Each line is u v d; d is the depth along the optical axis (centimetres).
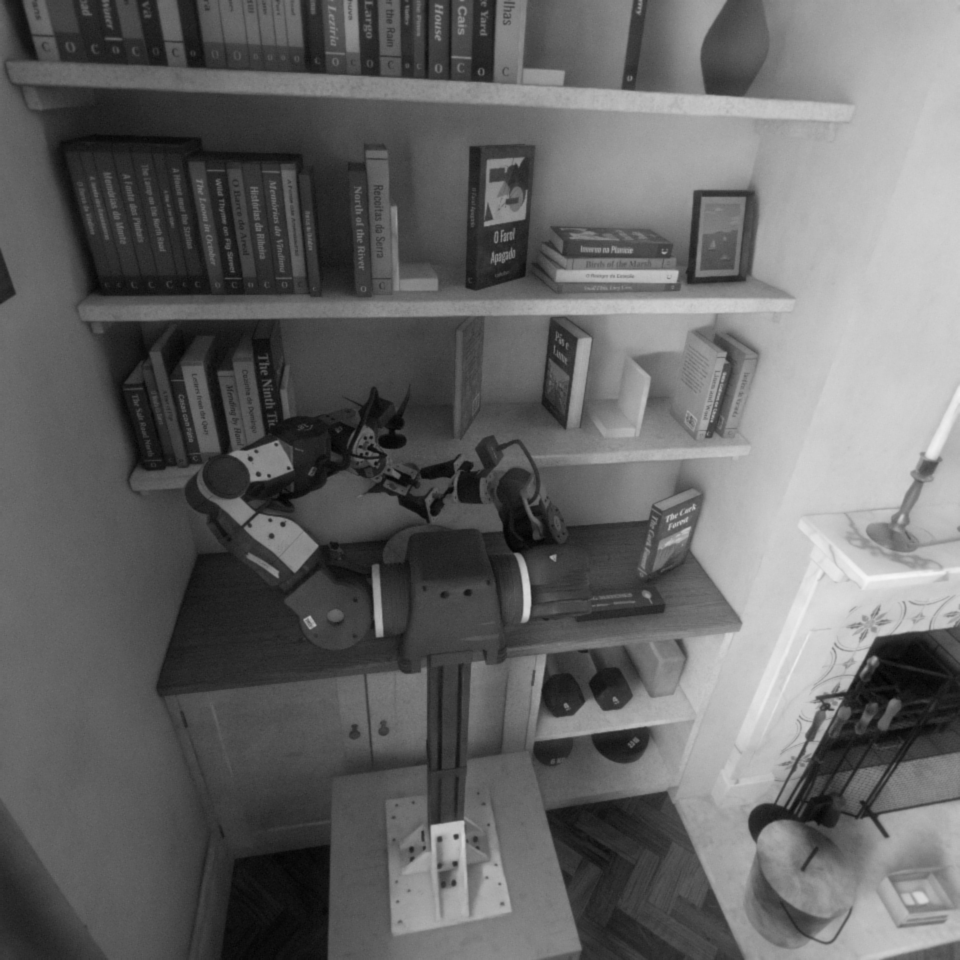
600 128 120.4
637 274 115.1
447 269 124.9
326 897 158.8
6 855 52.9
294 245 101.7
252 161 94.5
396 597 81.2
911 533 123.8
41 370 85.4
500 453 103.8
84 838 89.2
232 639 131.6
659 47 114.9
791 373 121.8
